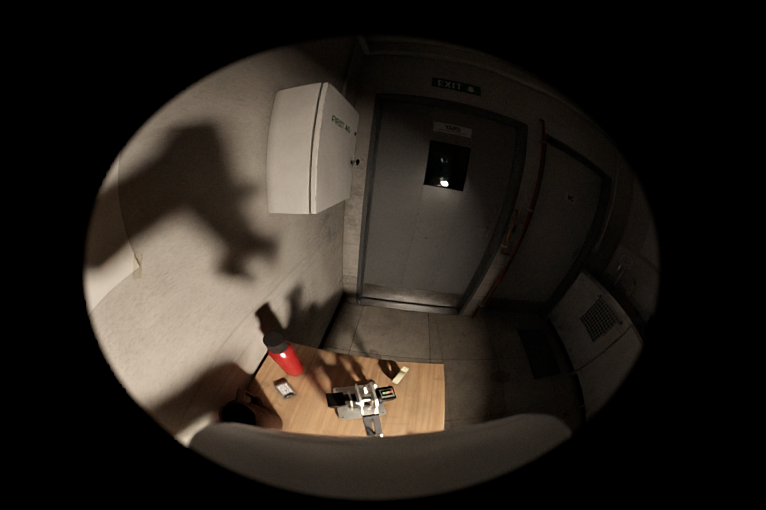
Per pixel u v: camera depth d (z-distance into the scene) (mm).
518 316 1716
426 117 854
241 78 108
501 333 1501
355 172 1095
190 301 264
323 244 1023
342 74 423
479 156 972
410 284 1738
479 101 603
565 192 921
